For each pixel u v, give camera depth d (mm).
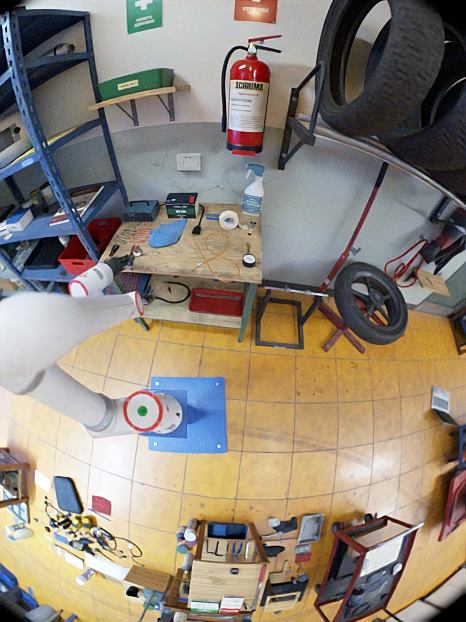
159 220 962
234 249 865
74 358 1330
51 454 939
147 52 337
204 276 808
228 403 1250
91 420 398
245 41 312
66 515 694
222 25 248
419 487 795
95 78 387
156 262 821
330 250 1231
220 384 1298
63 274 1071
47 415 1083
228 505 915
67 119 537
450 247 777
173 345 1429
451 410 1091
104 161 804
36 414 1067
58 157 720
